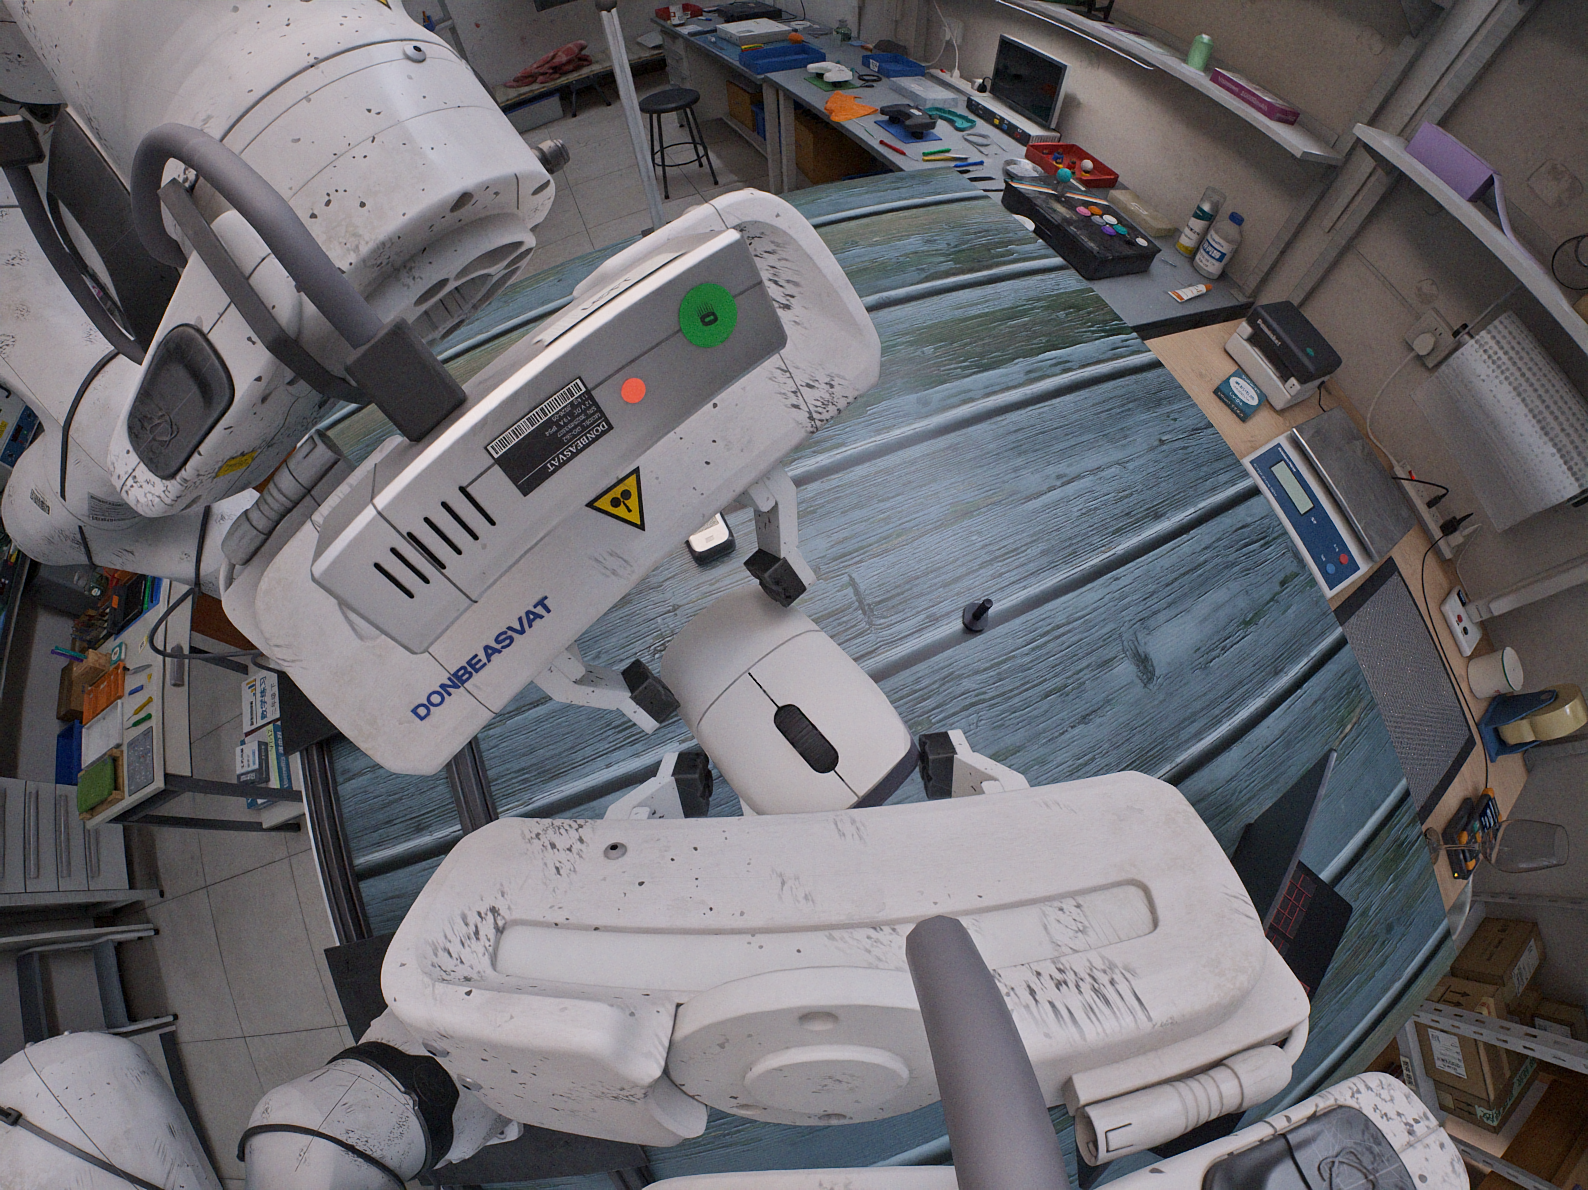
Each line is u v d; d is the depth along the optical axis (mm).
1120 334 672
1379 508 586
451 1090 288
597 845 127
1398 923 374
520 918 104
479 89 81
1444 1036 472
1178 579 542
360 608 71
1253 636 514
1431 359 548
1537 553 460
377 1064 259
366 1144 192
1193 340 819
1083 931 90
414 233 78
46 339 140
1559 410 304
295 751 479
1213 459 596
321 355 92
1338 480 604
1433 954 347
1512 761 500
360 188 66
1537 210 272
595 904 109
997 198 1004
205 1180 101
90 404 169
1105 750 486
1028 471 594
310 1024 1104
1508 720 474
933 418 622
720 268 79
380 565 70
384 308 87
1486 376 387
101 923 1087
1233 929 77
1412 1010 327
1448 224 411
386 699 122
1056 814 120
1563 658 435
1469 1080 397
